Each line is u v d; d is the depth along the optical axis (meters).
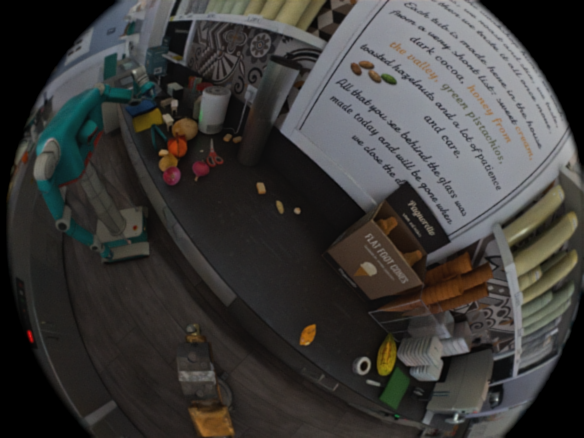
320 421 1.032
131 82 0.752
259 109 0.575
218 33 0.541
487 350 0.488
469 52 0.147
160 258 1.213
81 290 0.682
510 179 0.273
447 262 0.533
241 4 0.249
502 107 0.181
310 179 0.800
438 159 0.438
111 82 0.742
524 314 0.207
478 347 0.594
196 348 0.704
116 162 1.287
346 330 0.640
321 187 0.788
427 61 0.271
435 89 0.317
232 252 0.606
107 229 0.869
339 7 0.272
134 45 0.769
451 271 0.490
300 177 0.828
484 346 0.556
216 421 0.537
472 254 0.494
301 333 0.569
